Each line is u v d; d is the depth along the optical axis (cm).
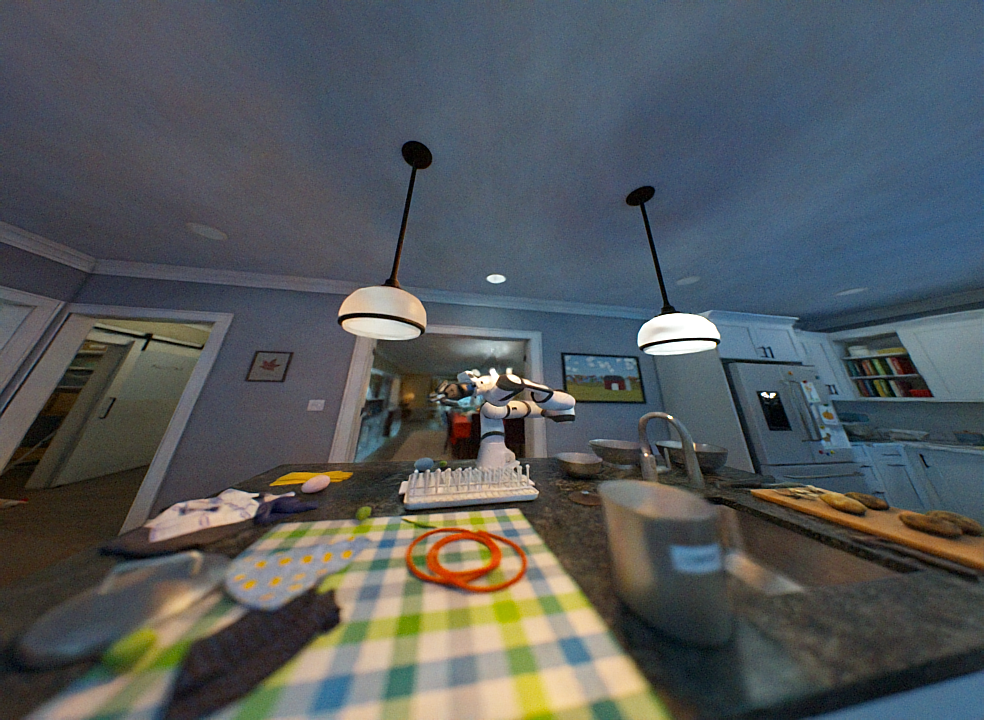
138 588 35.6
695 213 141.5
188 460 178.3
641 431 89.6
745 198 130.3
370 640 31.3
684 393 244.3
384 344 526.9
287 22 71.4
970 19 68.5
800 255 180.0
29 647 28.3
